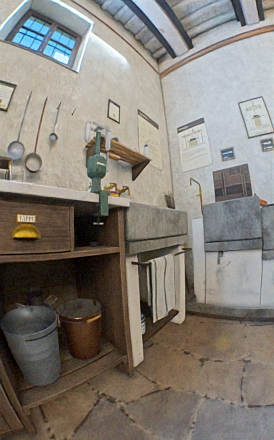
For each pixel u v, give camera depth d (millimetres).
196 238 1555
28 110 807
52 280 893
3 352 293
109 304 758
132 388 564
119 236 718
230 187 1714
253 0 800
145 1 1234
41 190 420
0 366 220
